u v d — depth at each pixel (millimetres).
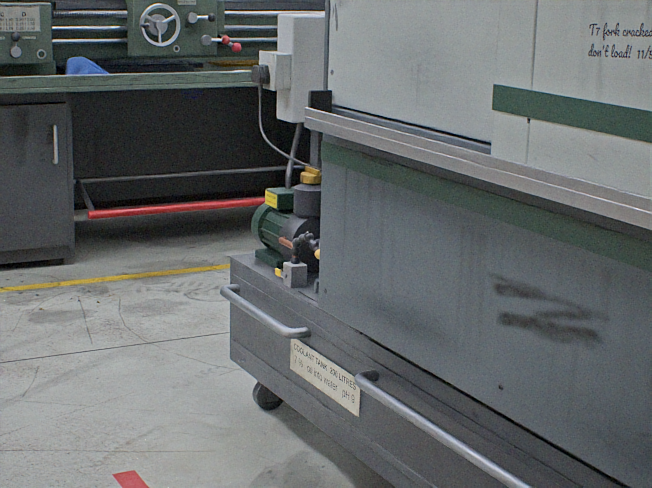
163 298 3620
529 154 1457
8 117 3743
